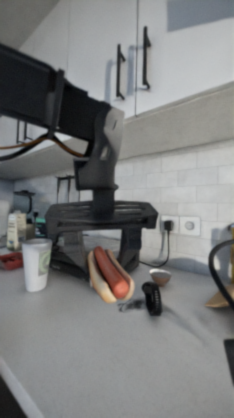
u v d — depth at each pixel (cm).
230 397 20.1
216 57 32.7
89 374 22.7
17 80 9.4
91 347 27.3
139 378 22.4
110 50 49.5
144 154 74.7
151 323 33.5
